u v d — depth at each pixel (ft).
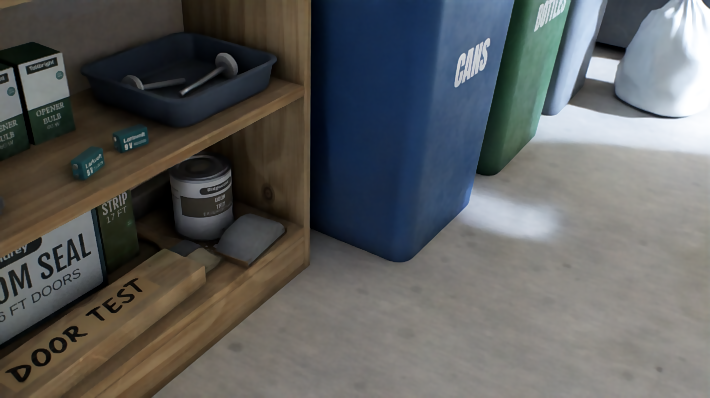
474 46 4.242
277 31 3.846
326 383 3.729
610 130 6.508
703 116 6.855
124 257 3.970
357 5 3.865
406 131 4.085
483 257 4.743
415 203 4.393
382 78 4.000
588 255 4.807
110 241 3.839
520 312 4.276
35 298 3.457
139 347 3.438
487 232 5.000
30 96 3.090
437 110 4.122
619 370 3.890
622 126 6.591
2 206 2.694
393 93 4.006
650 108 6.775
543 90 6.003
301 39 3.781
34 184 2.909
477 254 4.769
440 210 4.802
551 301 4.375
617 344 4.067
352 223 4.685
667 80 6.556
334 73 4.177
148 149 3.203
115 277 3.890
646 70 6.713
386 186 4.364
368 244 4.693
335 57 4.117
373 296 4.353
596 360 3.950
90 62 3.629
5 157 3.072
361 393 3.679
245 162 4.421
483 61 4.460
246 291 4.049
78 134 3.303
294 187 4.283
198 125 3.430
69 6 3.645
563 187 5.582
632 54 6.910
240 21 3.956
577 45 6.426
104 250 3.823
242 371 3.780
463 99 4.408
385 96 4.047
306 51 3.821
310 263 4.615
